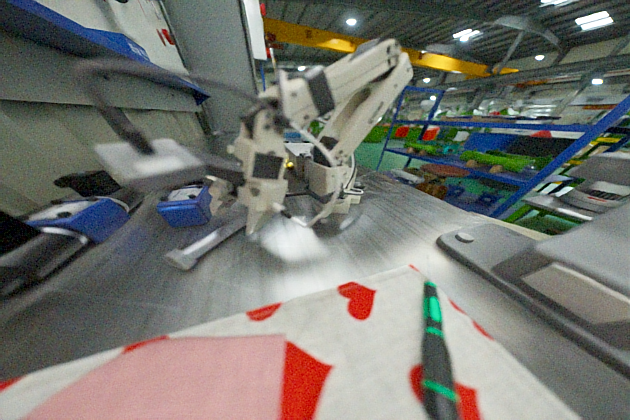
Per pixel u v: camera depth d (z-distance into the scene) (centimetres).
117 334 11.4
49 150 31.4
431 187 128.7
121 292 14.1
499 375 10.3
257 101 9.5
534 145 195.2
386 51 13.6
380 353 11.0
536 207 100.2
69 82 33.0
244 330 11.9
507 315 13.6
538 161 117.6
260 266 17.1
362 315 13.1
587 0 869.5
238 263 17.3
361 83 13.9
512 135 222.3
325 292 14.7
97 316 12.4
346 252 19.4
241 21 107.9
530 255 13.6
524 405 9.2
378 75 14.3
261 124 11.8
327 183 19.8
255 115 12.2
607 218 13.3
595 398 9.6
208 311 13.0
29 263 13.4
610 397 9.7
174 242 19.7
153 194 30.9
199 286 14.9
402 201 32.5
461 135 281.4
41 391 9.0
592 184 90.4
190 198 21.2
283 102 11.2
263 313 13.0
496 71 1157.0
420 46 1317.5
